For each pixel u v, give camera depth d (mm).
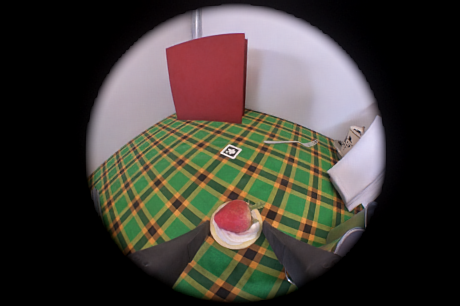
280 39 235
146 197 177
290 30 192
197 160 263
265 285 78
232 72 274
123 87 222
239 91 314
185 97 356
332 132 343
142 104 330
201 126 385
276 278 84
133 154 273
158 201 176
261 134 349
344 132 305
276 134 353
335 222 134
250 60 352
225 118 392
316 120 363
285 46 247
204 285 77
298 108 383
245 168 248
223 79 294
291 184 214
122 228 112
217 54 237
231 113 374
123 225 117
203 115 400
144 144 312
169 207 171
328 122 334
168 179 218
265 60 324
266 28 224
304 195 192
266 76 370
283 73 326
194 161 261
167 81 382
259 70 366
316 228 136
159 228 136
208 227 126
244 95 385
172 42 276
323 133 373
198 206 180
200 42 209
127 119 293
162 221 147
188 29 282
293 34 199
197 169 243
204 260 109
